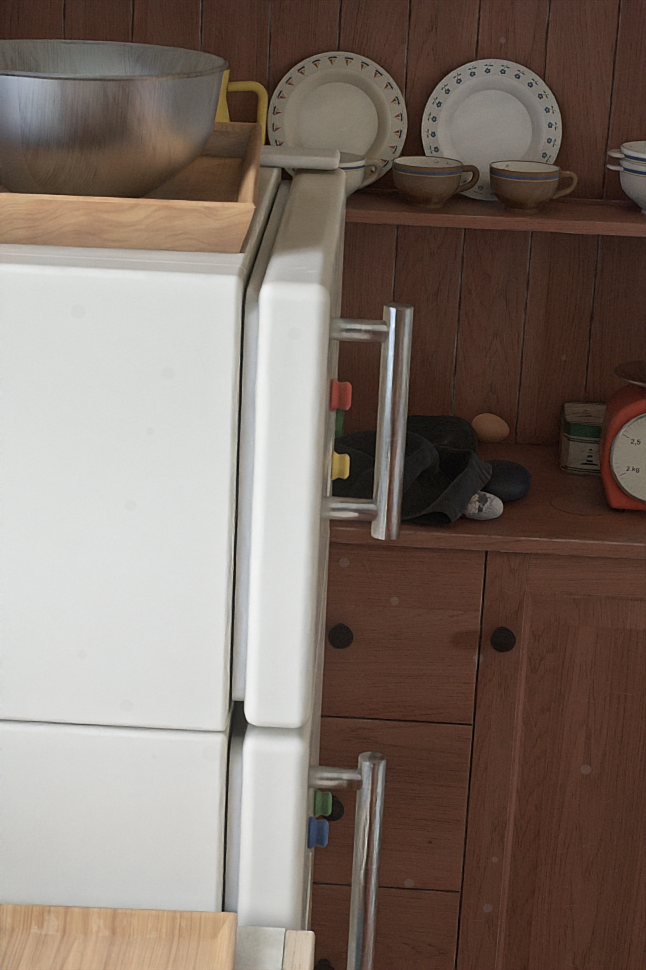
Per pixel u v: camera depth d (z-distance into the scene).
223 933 1.558
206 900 1.610
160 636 1.542
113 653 1.547
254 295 1.480
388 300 3.001
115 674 1.553
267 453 1.493
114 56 1.774
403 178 2.792
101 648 1.546
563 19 2.866
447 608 2.707
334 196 1.807
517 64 2.882
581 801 2.789
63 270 1.458
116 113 1.569
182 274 1.457
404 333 1.498
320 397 1.482
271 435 1.489
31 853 1.603
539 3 2.861
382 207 2.805
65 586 1.532
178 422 1.488
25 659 1.552
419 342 3.019
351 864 2.831
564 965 2.869
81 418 1.490
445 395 3.043
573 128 2.913
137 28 2.893
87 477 1.504
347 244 2.978
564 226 2.776
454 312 3.003
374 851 1.631
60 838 1.598
